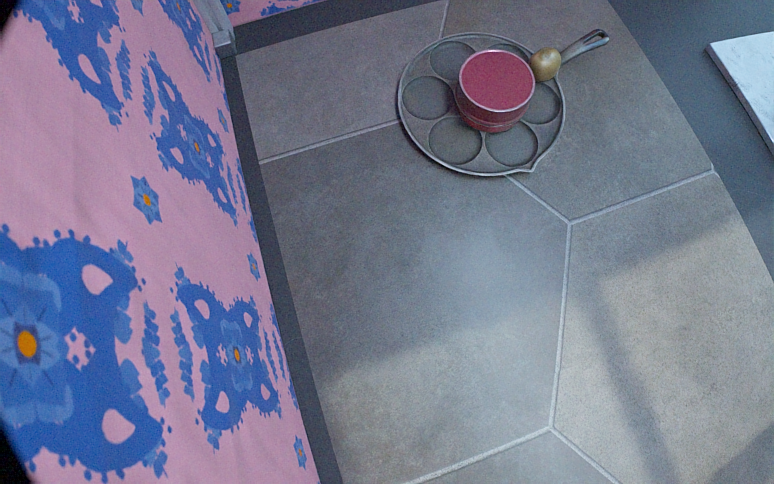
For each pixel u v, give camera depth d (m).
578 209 0.505
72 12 0.201
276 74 0.564
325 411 0.430
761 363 0.445
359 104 0.549
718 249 0.490
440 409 0.432
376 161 0.523
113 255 0.193
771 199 0.515
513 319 0.462
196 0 0.498
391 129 0.537
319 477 0.410
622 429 0.425
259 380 0.343
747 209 0.509
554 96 0.549
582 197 0.510
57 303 0.143
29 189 0.143
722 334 0.457
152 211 0.249
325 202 0.504
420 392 0.437
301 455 0.381
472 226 0.496
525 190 0.512
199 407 0.228
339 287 0.472
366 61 0.572
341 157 0.524
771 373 0.440
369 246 0.487
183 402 0.213
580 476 0.410
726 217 0.504
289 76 0.563
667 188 0.516
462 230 0.495
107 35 0.243
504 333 0.457
